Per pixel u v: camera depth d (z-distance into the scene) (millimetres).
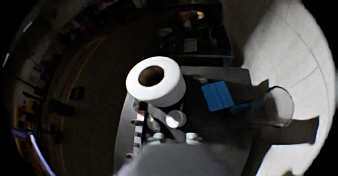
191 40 687
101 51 2682
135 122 288
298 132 85
